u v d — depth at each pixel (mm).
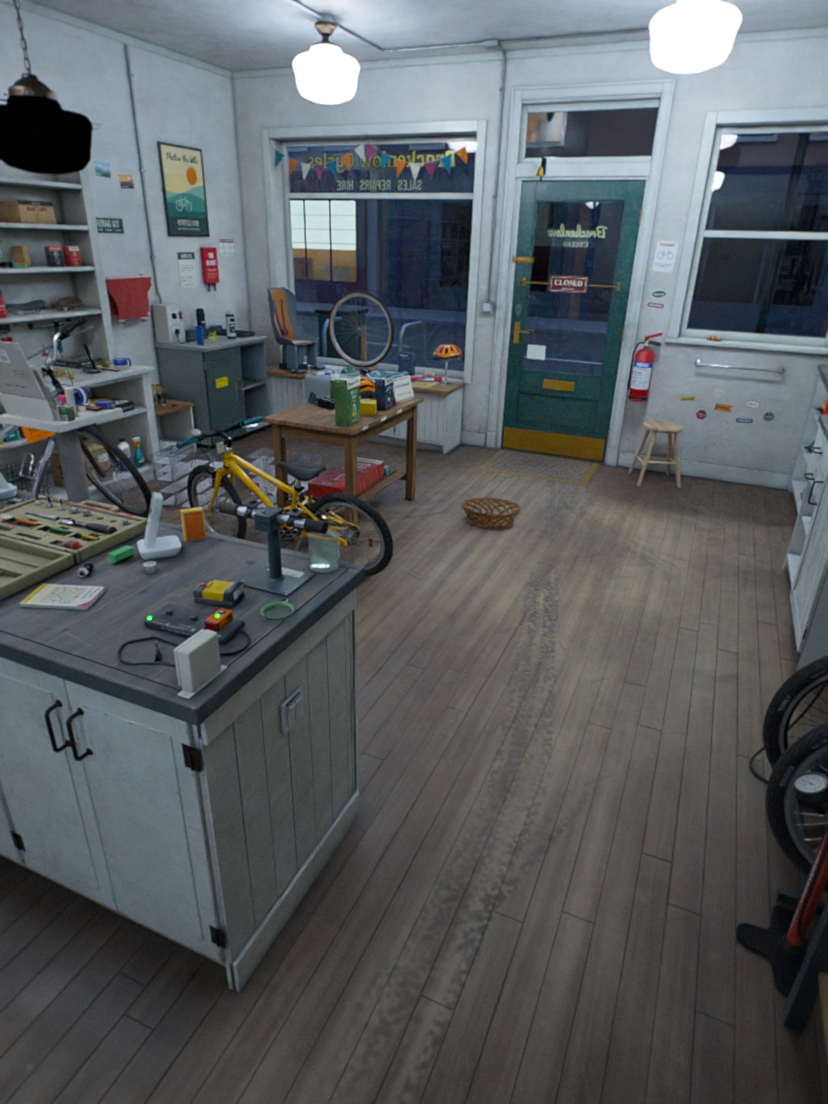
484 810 2214
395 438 6066
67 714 1479
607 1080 1508
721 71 4472
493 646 3113
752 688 2867
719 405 5231
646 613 3429
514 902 1908
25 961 1719
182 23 4474
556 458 5847
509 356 5740
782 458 5194
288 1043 1560
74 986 1665
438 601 3488
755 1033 1606
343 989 1676
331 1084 1487
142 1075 1493
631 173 4877
